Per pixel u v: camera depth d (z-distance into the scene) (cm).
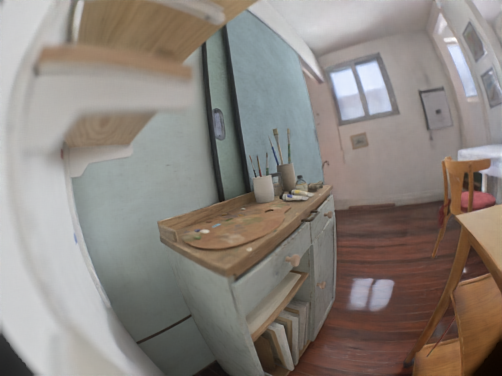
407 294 58.7
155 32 20.9
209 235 38.0
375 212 206.8
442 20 73.6
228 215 54.2
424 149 170.8
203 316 35.3
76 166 22.7
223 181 70.3
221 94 75.1
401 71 175.6
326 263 64.4
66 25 8.1
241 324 25.4
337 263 124.4
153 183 50.2
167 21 19.4
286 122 115.8
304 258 53.2
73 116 7.3
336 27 175.0
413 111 175.6
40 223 6.7
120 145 30.6
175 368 33.3
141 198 46.3
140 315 34.9
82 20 10.6
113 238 36.8
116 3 11.6
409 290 60.7
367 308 65.3
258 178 66.5
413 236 114.4
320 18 159.9
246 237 34.4
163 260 47.7
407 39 153.3
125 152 32.0
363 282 89.7
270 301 40.9
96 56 7.4
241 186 78.2
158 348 33.5
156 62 11.5
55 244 8.9
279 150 82.7
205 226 45.3
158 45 24.4
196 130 66.2
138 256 41.5
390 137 204.8
